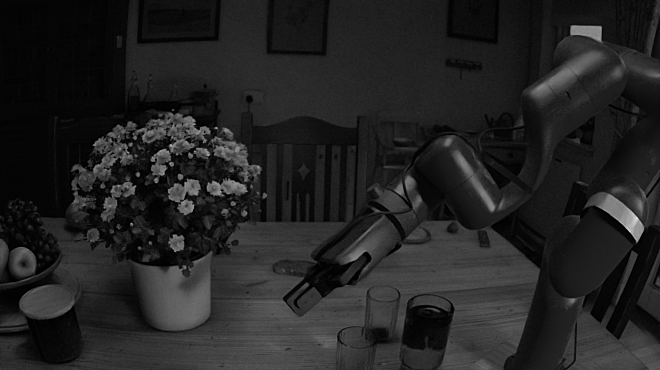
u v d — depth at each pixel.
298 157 1.479
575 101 0.511
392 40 3.237
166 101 3.066
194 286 0.829
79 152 1.371
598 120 2.606
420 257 1.261
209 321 0.890
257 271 1.127
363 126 1.483
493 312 0.979
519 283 1.117
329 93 3.287
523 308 0.993
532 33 3.347
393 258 1.248
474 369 0.764
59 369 0.649
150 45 2.958
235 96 3.183
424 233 1.407
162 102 3.062
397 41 3.245
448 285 1.105
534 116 0.537
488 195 0.583
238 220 0.808
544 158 0.545
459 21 3.254
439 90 3.409
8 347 0.670
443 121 3.489
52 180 1.352
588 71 0.500
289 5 3.035
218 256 1.190
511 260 1.257
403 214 0.621
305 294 0.583
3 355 0.647
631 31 2.020
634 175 0.558
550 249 0.619
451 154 0.572
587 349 0.808
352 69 3.259
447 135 0.589
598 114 2.602
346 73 3.261
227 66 3.107
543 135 0.534
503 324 0.928
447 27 3.266
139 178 0.748
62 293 0.706
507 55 3.405
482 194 0.581
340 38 3.176
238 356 0.789
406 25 3.217
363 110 3.365
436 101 3.432
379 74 3.301
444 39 3.292
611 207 0.518
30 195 2.653
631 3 1.990
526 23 3.345
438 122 3.485
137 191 0.751
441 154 0.574
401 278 1.135
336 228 1.441
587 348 0.812
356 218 0.624
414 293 1.062
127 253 0.737
